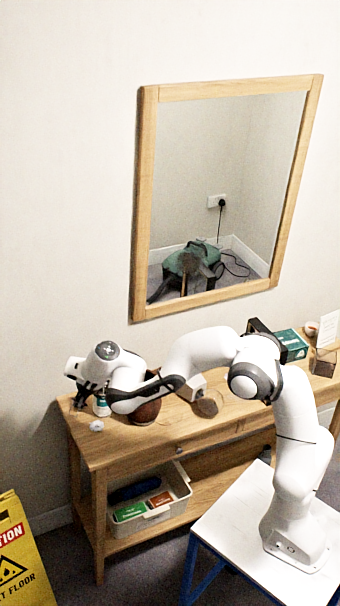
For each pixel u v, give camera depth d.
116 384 1.624
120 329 2.045
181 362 1.526
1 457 2.137
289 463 1.508
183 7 1.500
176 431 1.969
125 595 2.305
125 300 1.979
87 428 1.952
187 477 2.381
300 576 1.676
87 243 1.777
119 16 1.440
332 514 1.852
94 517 2.062
